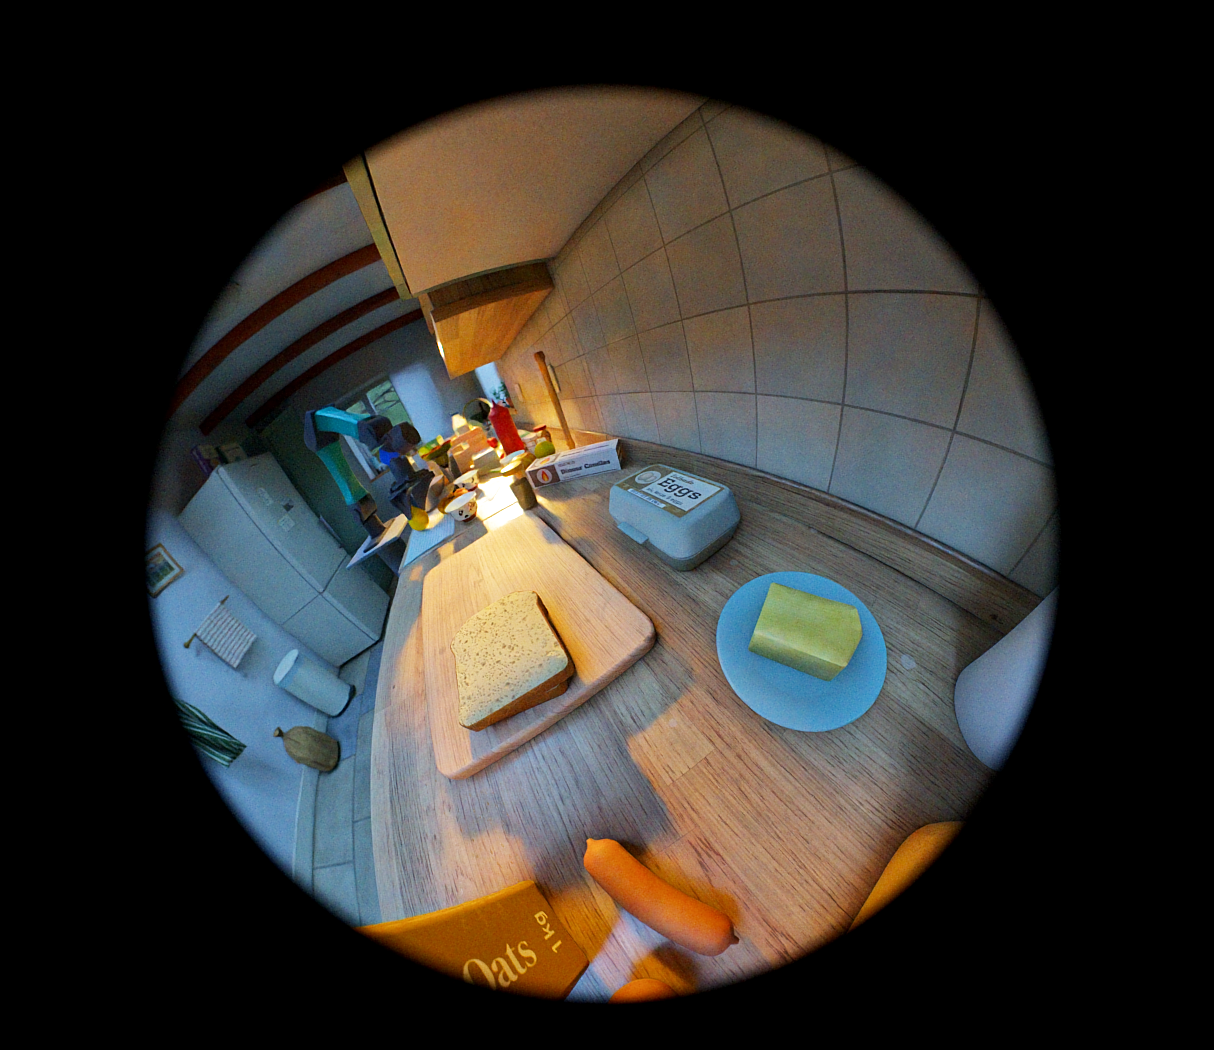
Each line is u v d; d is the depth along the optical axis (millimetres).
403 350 1941
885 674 114
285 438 1127
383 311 1384
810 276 120
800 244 106
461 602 313
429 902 71
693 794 121
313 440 444
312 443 449
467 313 371
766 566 245
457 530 554
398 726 203
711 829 100
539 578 307
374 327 1535
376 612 1781
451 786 151
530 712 180
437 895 77
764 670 164
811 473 234
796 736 125
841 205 61
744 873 73
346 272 665
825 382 170
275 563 1011
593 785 141
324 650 1399
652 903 63
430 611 317
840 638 130
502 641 213
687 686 182
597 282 319
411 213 114
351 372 1744
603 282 310
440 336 421
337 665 1502
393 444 490
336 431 457
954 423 88
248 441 934
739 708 156
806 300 137
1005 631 75
